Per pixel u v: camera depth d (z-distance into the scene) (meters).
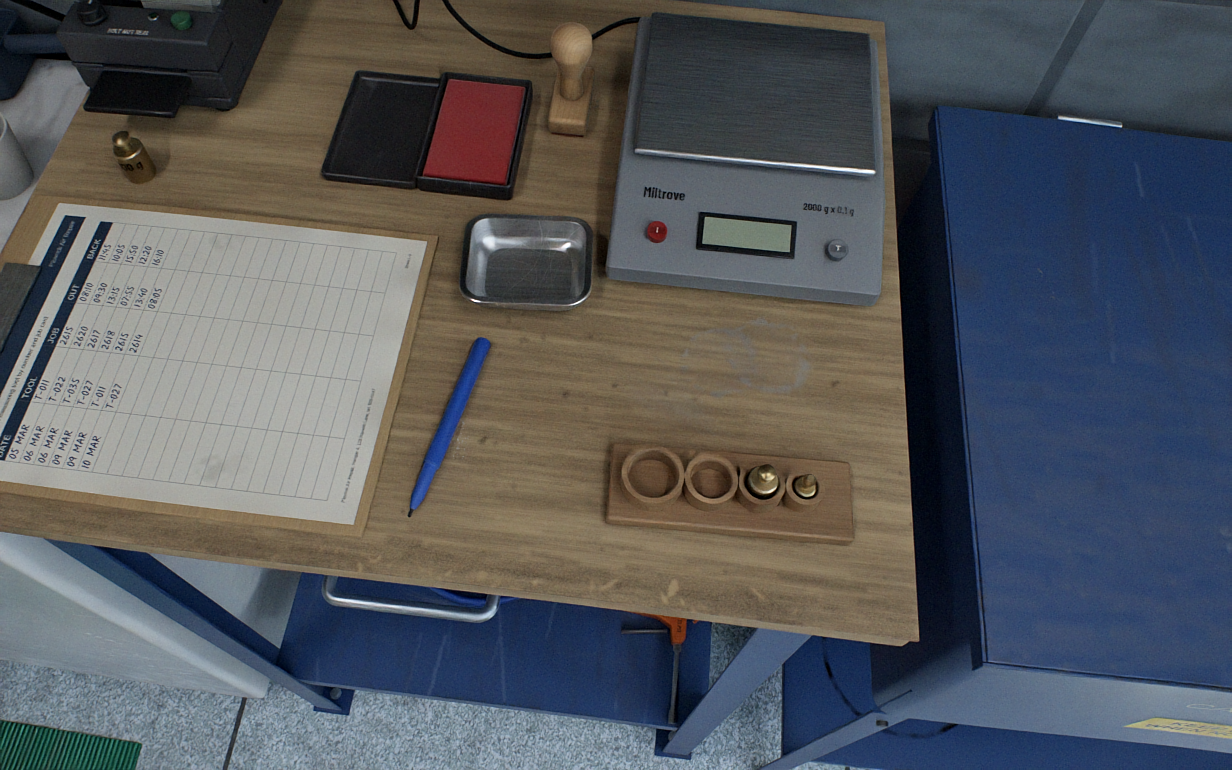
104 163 0.662
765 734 1.379
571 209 0.649
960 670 0.633
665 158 0.621
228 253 0.620
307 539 0.527
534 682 1.167
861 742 1.173
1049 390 0.641
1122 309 0.676
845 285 0.593
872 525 0.538
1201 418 0.633
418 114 0.686
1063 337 0.663
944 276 0.698
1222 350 0.661
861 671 1.216
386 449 0.556
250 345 0.585
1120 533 0.590
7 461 0.543
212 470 0.543
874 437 0.566
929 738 1.177
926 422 0.739
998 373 0.647
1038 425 0.628
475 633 1.195
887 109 0.702
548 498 0.542
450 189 0.647
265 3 0.701
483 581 0.517
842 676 1.213
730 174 0.615
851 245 0.600
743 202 0.608
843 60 0.653
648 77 0.641
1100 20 0.732
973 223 0.712
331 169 0.659
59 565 0.798
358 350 0.585
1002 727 0.787
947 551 0.662
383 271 0.615
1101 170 0.743
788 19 0.750
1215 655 0.553
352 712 1.383
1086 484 0.607
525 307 0.596
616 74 0.715
